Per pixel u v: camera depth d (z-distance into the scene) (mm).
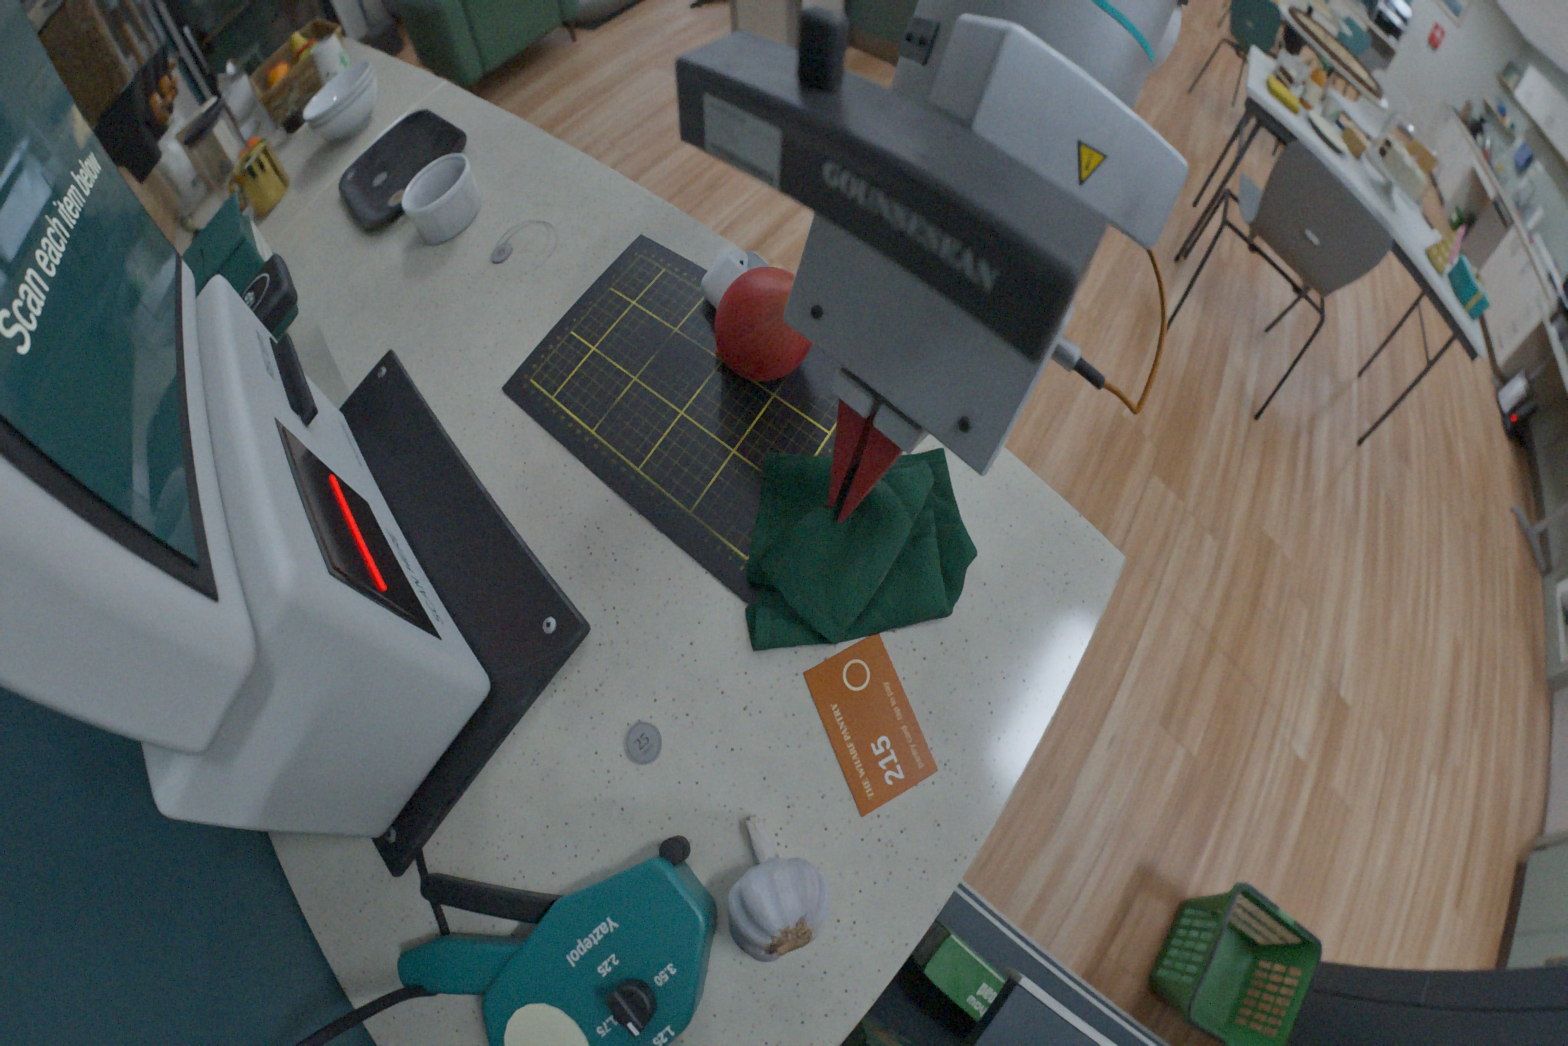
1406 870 841
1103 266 1706
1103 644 1237
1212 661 1198
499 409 418
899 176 114
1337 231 888
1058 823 1091
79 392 76
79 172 89
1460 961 592
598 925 248
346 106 582
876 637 345
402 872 283
